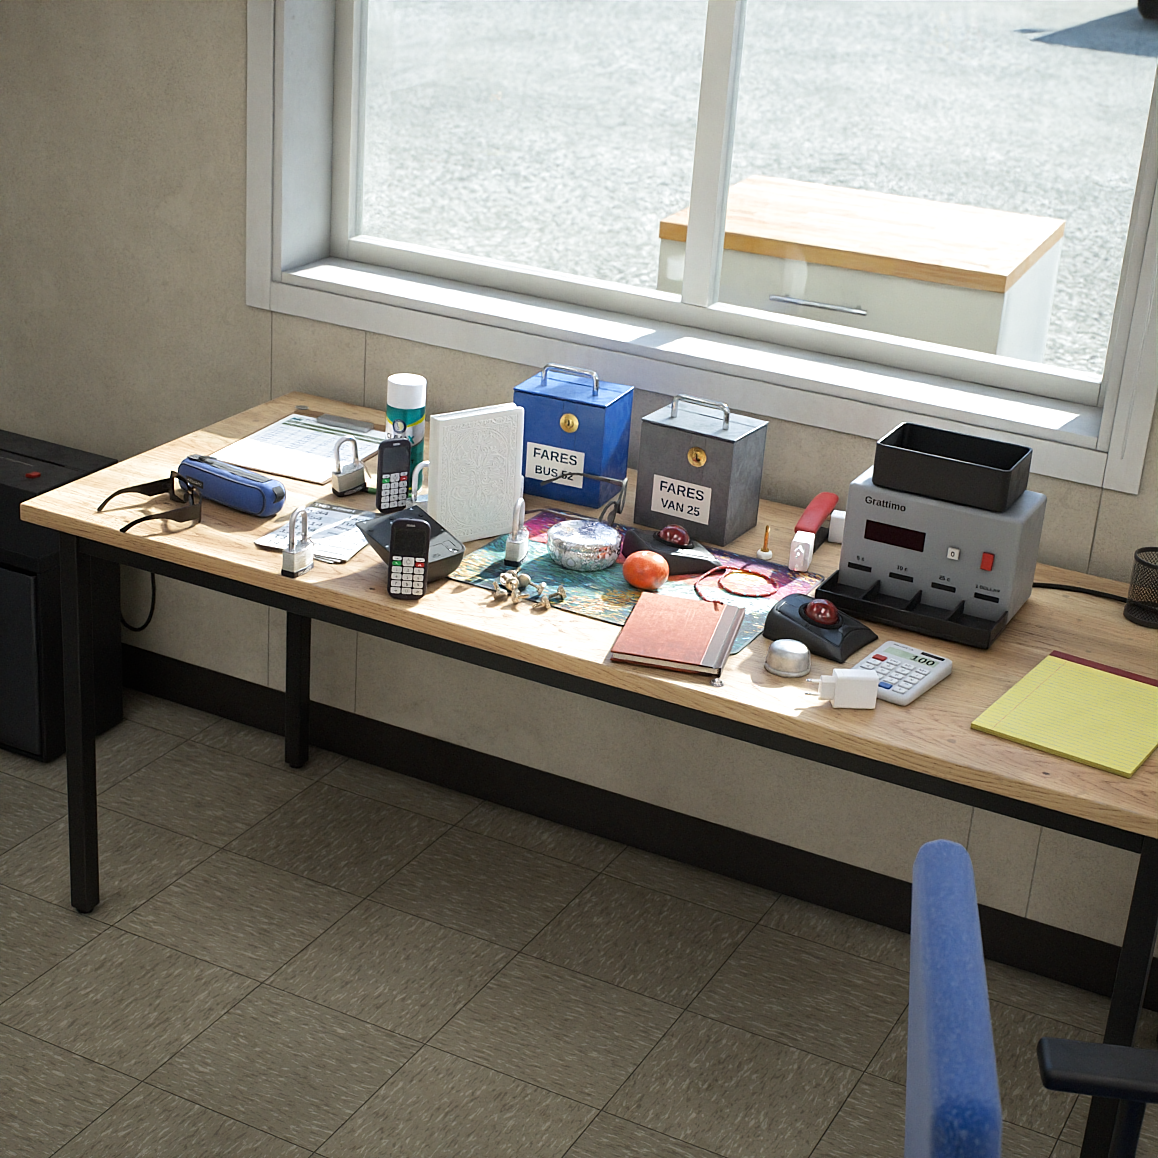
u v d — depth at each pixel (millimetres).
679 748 3596
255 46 3536
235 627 3994
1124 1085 1995
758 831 3574
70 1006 3142
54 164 3836
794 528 3110
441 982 3268
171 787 3805
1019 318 4359
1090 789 2447
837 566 3072
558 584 2927
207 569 2958
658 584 2914
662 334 3445
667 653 2692
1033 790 2453
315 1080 3010
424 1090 3005
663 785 3637
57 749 3867
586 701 3658
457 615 2807
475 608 2834
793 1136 2962
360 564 2955
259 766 3904
